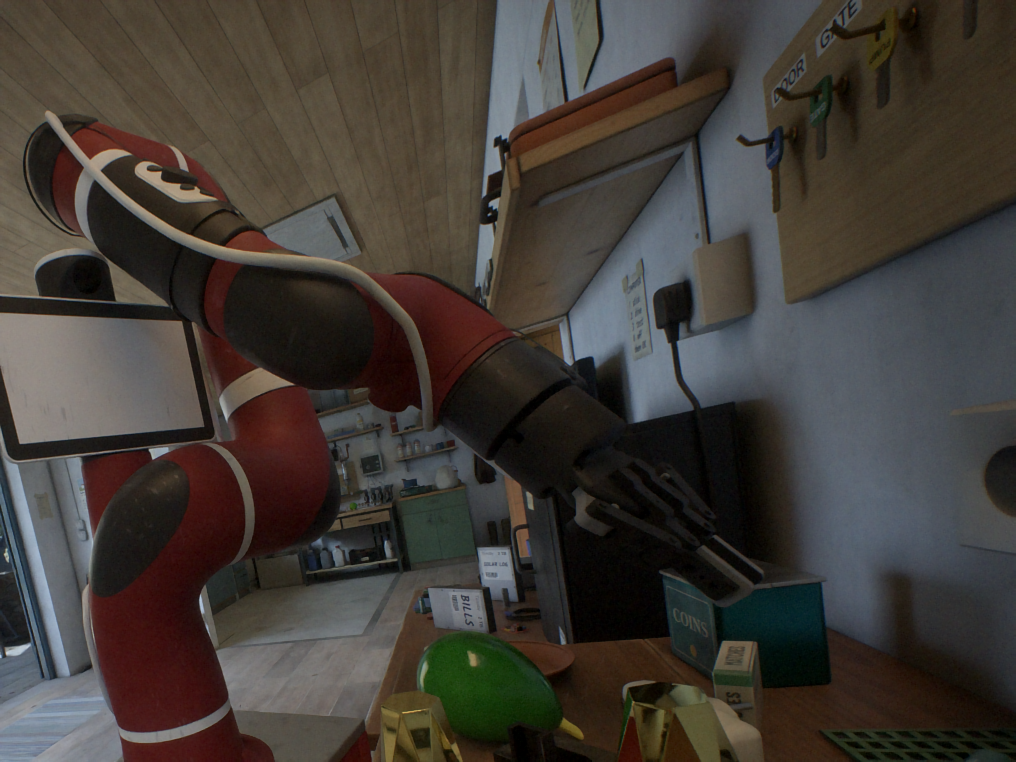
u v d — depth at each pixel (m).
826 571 0.517
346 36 1.592
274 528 0.554
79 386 0.551
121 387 0.579
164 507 0.489
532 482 0.395
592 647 0.603
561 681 0.534
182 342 0.628
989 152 0.293
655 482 0.369
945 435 0.367
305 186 2.319
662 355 0.818
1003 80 0.280
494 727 0.418
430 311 0.407
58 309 0.541
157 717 0.563
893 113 0.346
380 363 0.394
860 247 0.390
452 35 1.673
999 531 0.293
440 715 0.258
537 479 0.390
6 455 0.505
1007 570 0.340
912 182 0.341
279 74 1.680
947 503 0.374
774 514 0.589
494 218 0.814
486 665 0.421
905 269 0.377
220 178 2.137
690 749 0.206
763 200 0.518
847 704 0.396
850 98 0.377
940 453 0.373
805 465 0.522
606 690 0.496
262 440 0.583
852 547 0.476
